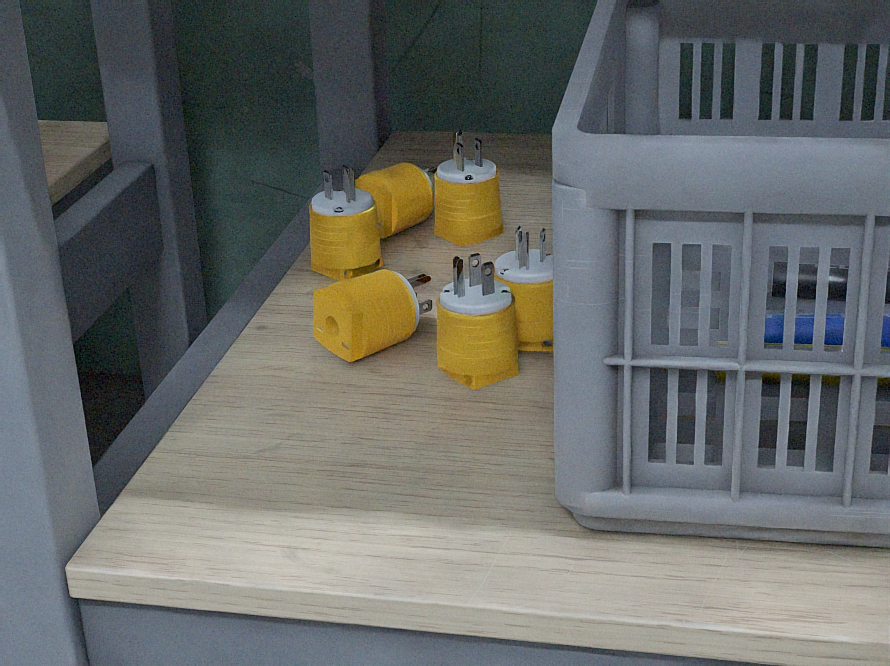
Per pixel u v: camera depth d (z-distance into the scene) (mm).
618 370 600
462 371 751
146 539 644
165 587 621
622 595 594
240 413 741
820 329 578
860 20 805
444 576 611
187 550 635
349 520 651
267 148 1216
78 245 1018
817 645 569
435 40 1150
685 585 599
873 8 801
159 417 775
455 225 916
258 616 628
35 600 636
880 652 564
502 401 741
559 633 591
